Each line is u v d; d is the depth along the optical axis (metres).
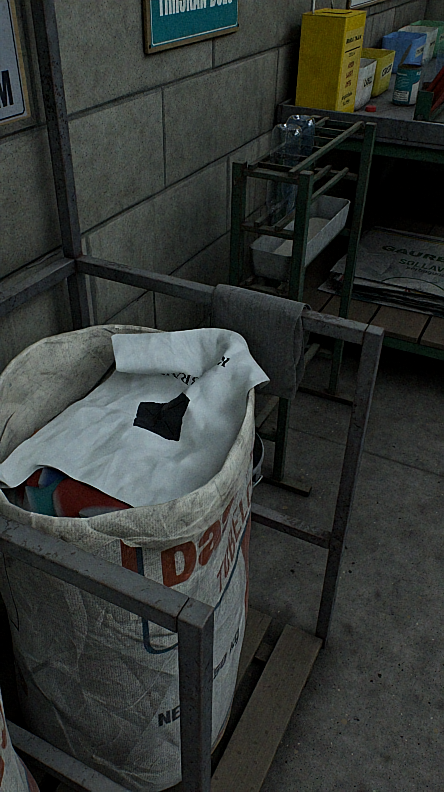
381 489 1.832
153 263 1.525
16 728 0.950
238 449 0.824
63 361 1.050
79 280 1.204
